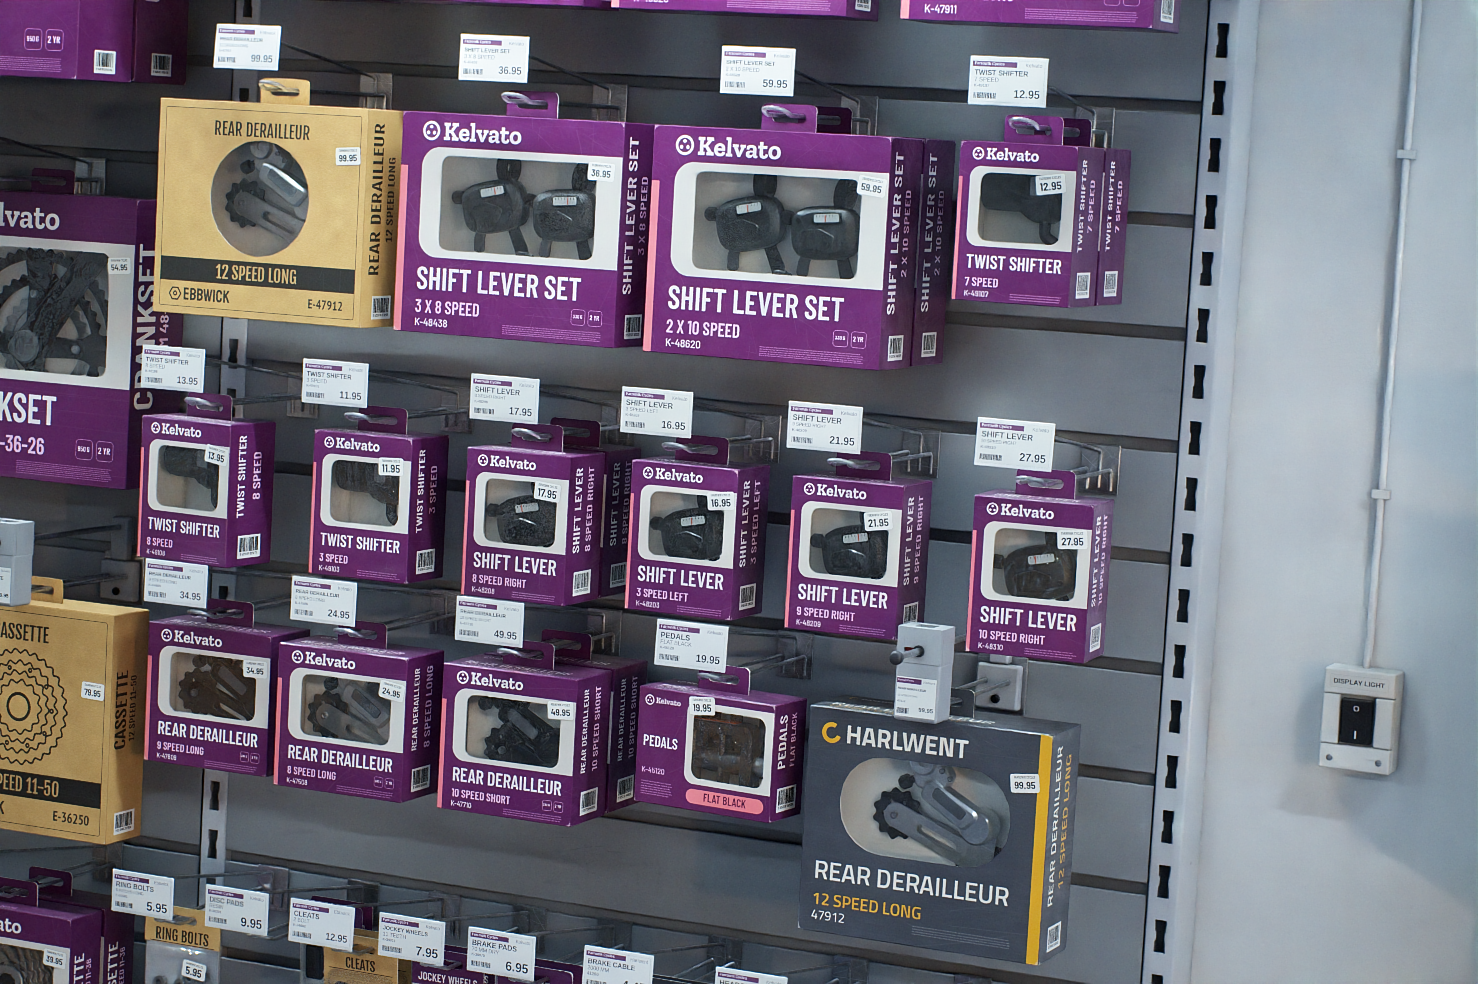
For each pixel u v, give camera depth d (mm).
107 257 3358
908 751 2955
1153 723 3054
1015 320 3095
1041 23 2861
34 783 3341
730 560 3024
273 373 3332
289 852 3433
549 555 3066
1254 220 3058
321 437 3178
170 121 3192
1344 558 3045
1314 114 3029
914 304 2998
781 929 3217
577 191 3049
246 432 3204
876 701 3028
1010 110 3071
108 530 3452
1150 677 3053
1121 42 3025
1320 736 3030
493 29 3278
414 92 3317
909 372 3127
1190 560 3090
